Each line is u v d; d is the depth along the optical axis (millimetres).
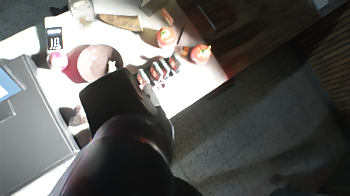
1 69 467
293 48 2328
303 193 1444
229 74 937
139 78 755
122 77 207
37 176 586
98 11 863
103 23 854
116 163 120
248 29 1034
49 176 667
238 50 984
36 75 657
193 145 1786
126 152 133
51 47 752
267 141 1969
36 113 618
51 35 755
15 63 637
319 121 2197
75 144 663
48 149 601
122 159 125
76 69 780
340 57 1882
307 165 2016
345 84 1967
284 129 2051
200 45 844
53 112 631
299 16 1167
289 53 2332
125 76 207
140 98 211
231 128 1912
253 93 2066
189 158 1749
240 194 1774
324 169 2059
